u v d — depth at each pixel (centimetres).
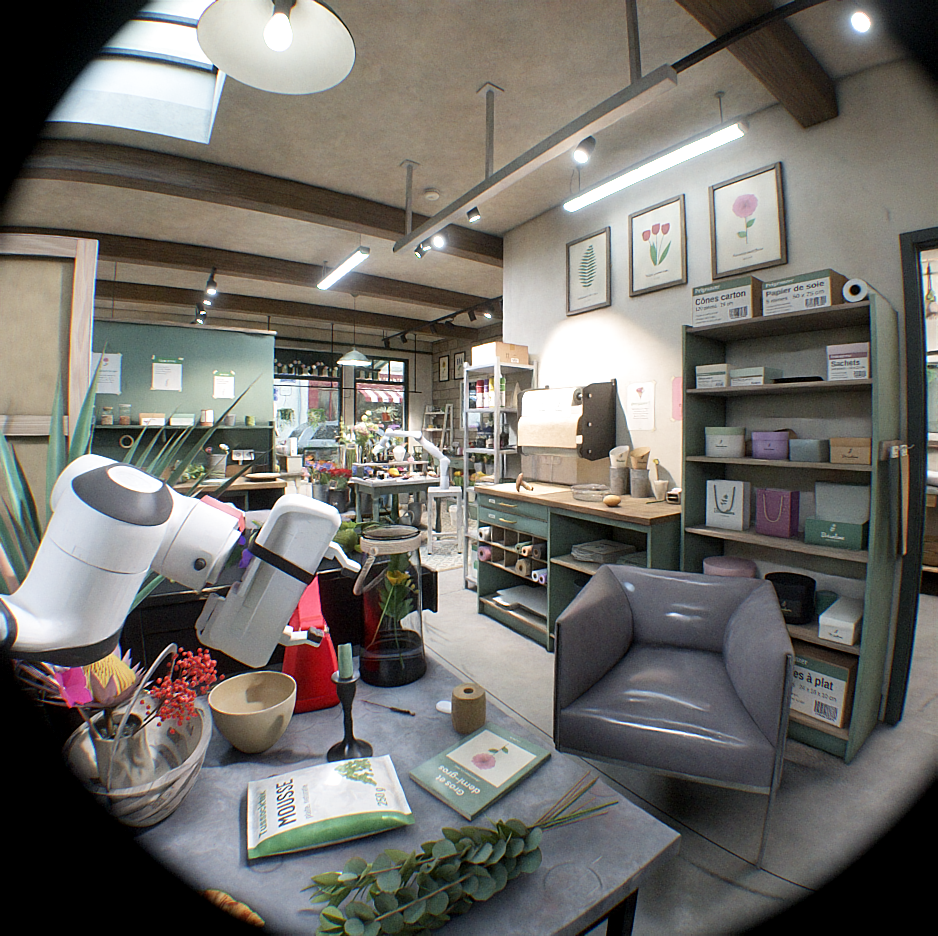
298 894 58.6
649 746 135.4
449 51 201.5
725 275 253.7
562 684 147.1
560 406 314.7
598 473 330.0
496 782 85.3
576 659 148.8
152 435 347.5
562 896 61.1
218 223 377.8
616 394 317.4
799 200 222.4
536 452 337.3
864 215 199.0
